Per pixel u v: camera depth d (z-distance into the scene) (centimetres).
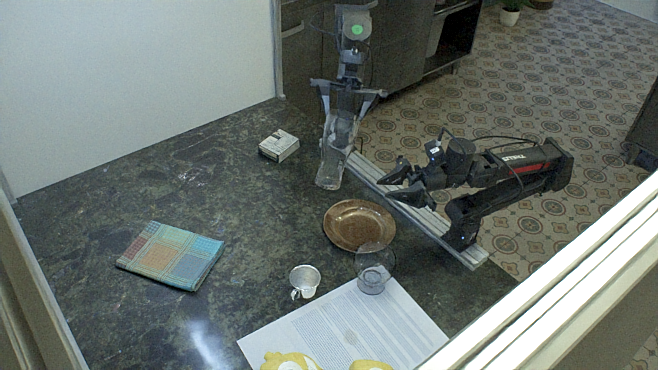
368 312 125.9
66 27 134.3
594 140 303.3
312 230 145.4
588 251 19.3
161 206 150.6
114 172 160.9
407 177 119.6
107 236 141.5
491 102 330.1
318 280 126.7
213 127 179.6
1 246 18.6
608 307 17.4
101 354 115.7
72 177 158.7
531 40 395.8
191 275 130.7
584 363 23.7
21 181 149.6
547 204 262.0
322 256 138.5
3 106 135.1
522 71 360.4
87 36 139.0
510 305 17.3
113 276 131.7
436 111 320.7
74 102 146.8
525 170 125.9
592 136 306.2
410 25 283.3
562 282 18.7
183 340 118.9
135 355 115.8
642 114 266.1
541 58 375.1
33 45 131.6
